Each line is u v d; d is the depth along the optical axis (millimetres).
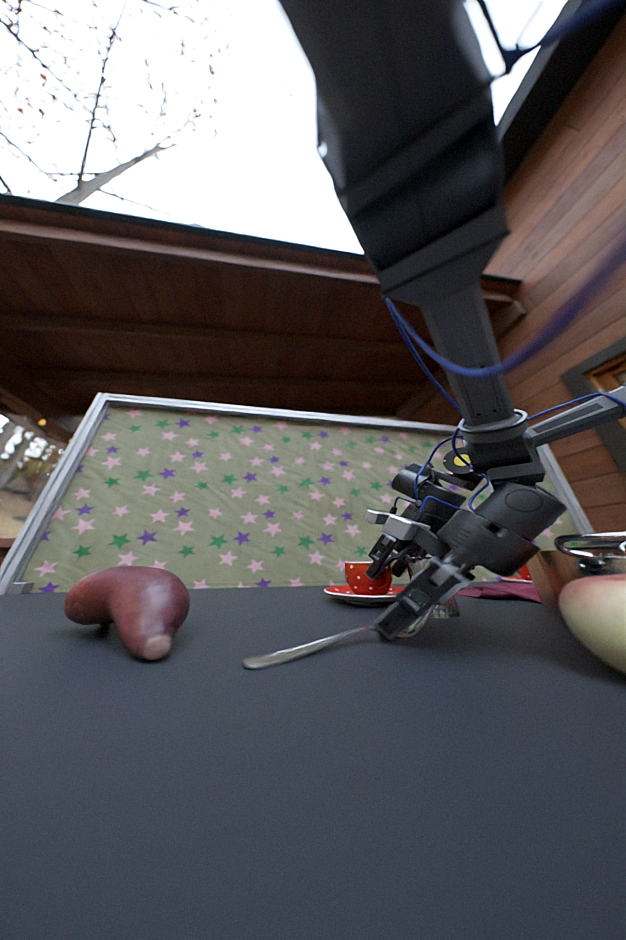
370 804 84
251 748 108
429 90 114
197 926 56
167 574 272
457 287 200
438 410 2711
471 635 259
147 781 93
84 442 743
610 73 1520
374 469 908
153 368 2297
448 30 99
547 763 100
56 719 128
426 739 113
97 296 1645
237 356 2282
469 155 143
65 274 1504
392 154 131
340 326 2104
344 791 88
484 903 60
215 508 742
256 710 135
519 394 1852
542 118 1834
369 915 58
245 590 599
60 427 2442
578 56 1601
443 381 2620
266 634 265
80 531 652
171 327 1895
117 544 653
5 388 1888
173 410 877
